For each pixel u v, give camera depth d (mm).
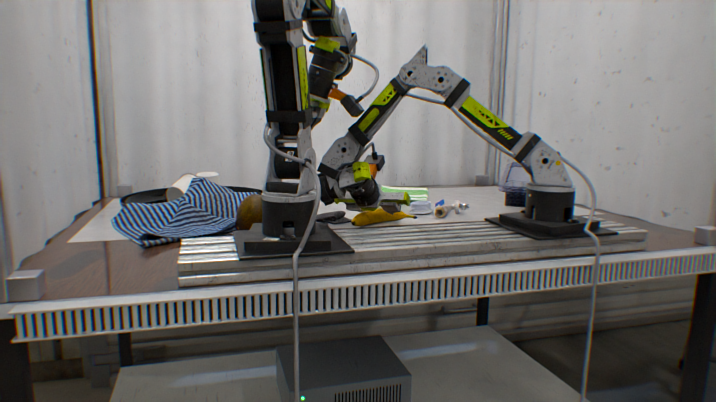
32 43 989
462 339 1921
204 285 781
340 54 1006
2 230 687
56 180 1108
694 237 1081
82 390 1942
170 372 1648
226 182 1727
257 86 1704
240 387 1565
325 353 1542
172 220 1151
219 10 1625
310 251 811
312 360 1497
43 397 1887
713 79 1122
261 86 1707
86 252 955
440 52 1869
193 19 1614
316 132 1777
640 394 1954
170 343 2026
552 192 976
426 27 1829
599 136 1449
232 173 1732
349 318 2207
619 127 1380
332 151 1073
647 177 1303
